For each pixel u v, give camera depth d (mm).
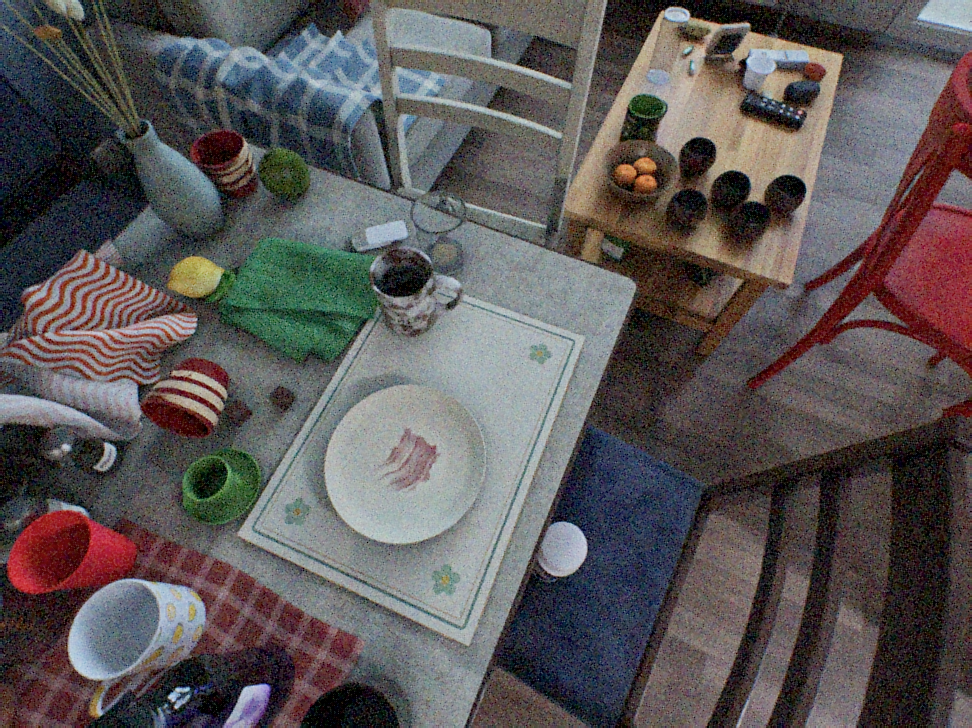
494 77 944
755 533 1277
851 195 1790
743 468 1351
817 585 549
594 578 806
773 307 1580
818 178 1827
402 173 1170
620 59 2137
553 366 662
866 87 2053
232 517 576
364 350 674
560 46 2178
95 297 602
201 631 523
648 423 1409
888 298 1064
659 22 1549
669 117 1356
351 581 547
